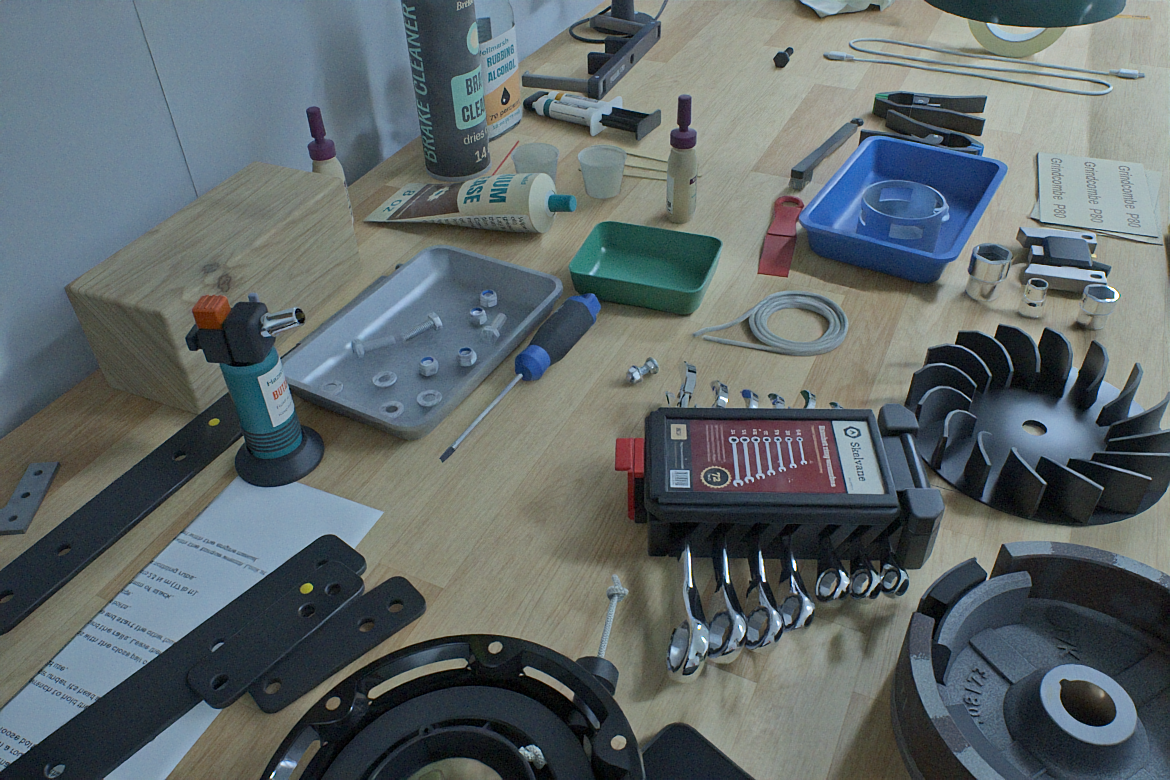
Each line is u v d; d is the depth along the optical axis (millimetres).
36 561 562
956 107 1004
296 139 873
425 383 685
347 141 939
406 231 854
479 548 565
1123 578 482
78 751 466
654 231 792
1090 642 492
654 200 884
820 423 577
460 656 453
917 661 442
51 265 679
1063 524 564
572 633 517
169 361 638
